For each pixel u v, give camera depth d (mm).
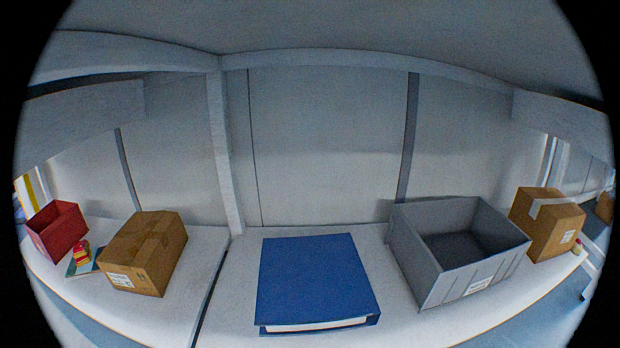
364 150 774
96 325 416
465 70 570
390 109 714
